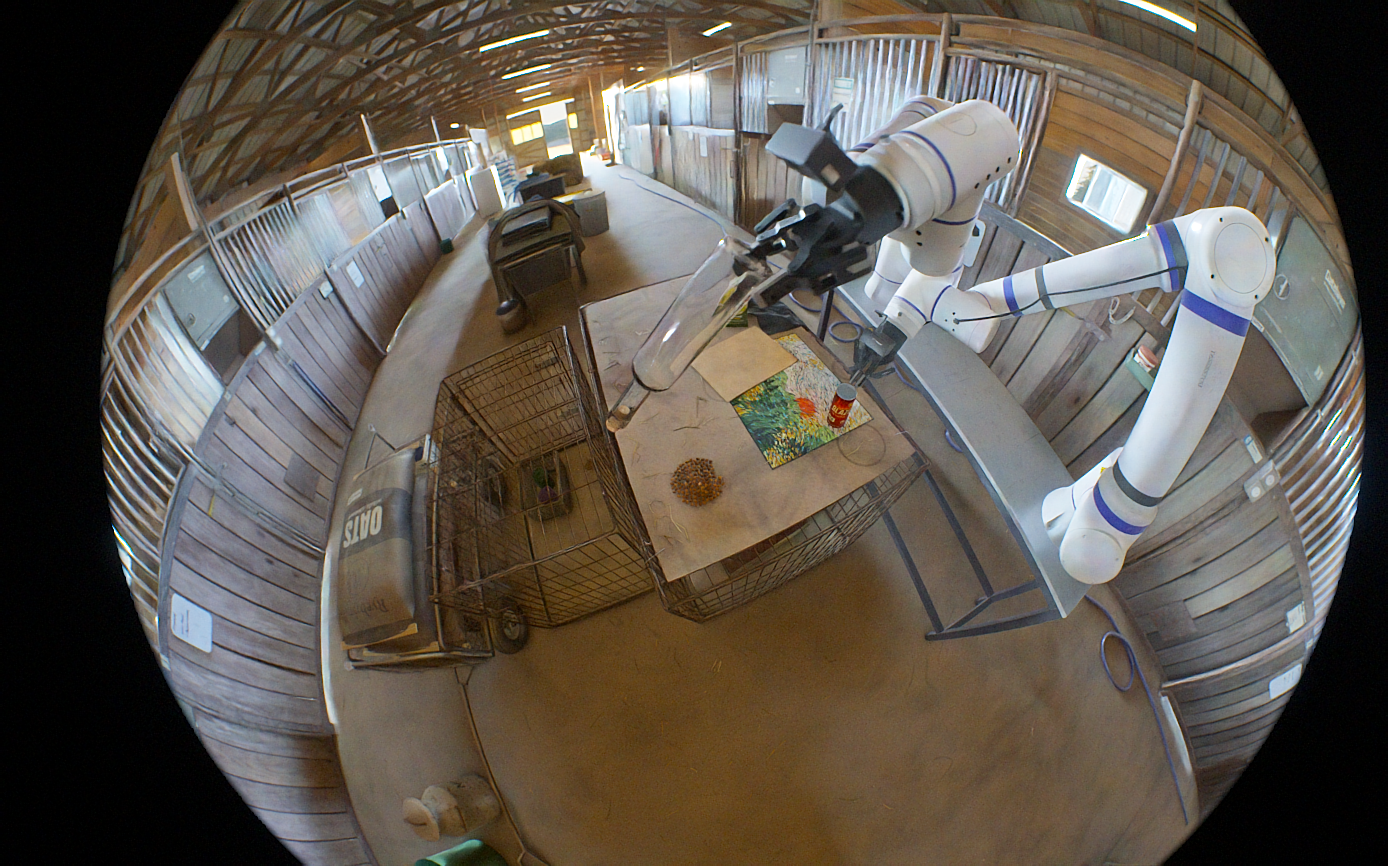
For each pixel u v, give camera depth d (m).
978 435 0.812
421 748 0.504
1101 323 0.867
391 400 1.959
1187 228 0.140
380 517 0.637
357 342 1.963
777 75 1.996
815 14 3.316
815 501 0.718
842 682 0.966
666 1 4.015
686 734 0.836
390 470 0.758
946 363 1.015
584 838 0.437
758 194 3.143
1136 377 0.702
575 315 2.578
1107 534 0.328
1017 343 1.351
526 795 0.527
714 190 3.843
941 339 1.104
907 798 0.553
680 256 3.236
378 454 1.591
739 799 0.640
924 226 0.331
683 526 0.682
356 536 0.570
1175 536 0.560
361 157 1.740
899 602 1.171
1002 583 1.139
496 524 1.387
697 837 0.508
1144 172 1.187
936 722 0.772
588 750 0.742
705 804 0.622
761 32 4.815
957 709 0.789
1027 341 1.288
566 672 0.964
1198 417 0.161
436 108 4.950
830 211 0.279
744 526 0.683
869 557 1.327
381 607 0.469
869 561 1.314
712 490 0.740
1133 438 0.297
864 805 0.569
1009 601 1.069
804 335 1.103
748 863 0.416
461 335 2.509
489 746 0.645
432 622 0.613
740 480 0.757
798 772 0.714
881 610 1.158
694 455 0.801
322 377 1.405
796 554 1.345
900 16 0.915
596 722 0.834
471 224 5.589
